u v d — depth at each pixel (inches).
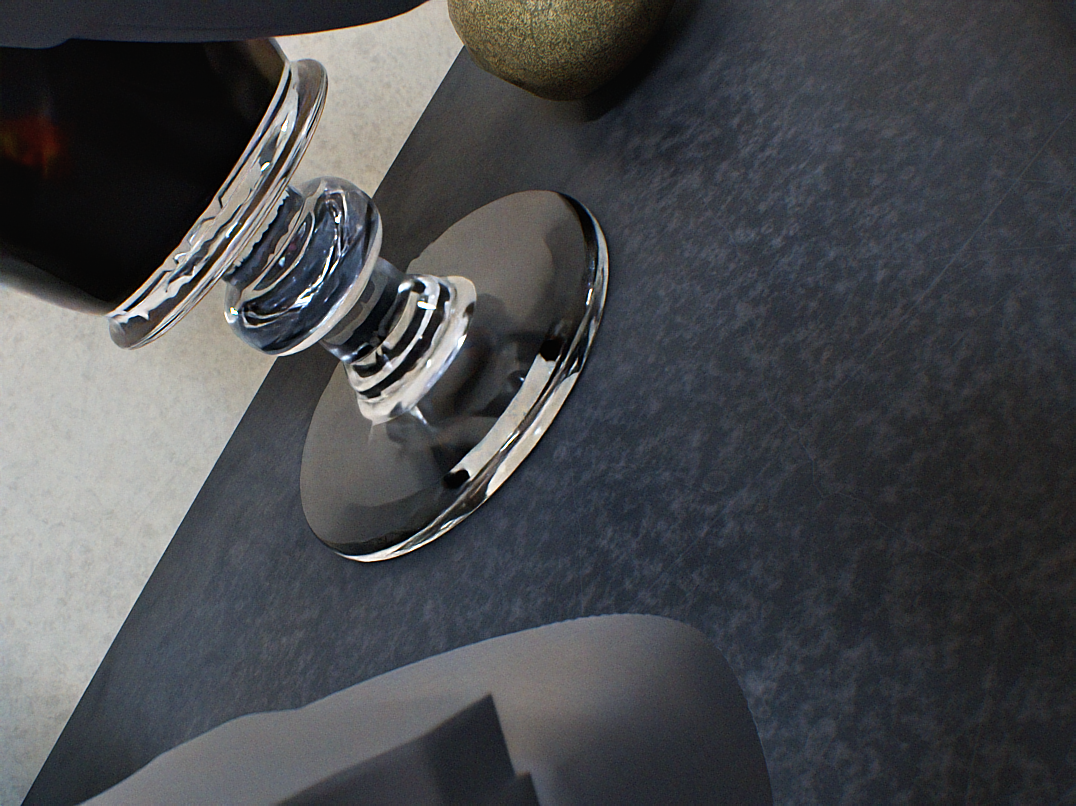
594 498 6.47
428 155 11.06
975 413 4.68
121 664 10.52
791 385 5.68
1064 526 4.07
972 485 4.52
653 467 6.21
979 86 5.60
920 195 5.59
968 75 5.70
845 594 4.78
